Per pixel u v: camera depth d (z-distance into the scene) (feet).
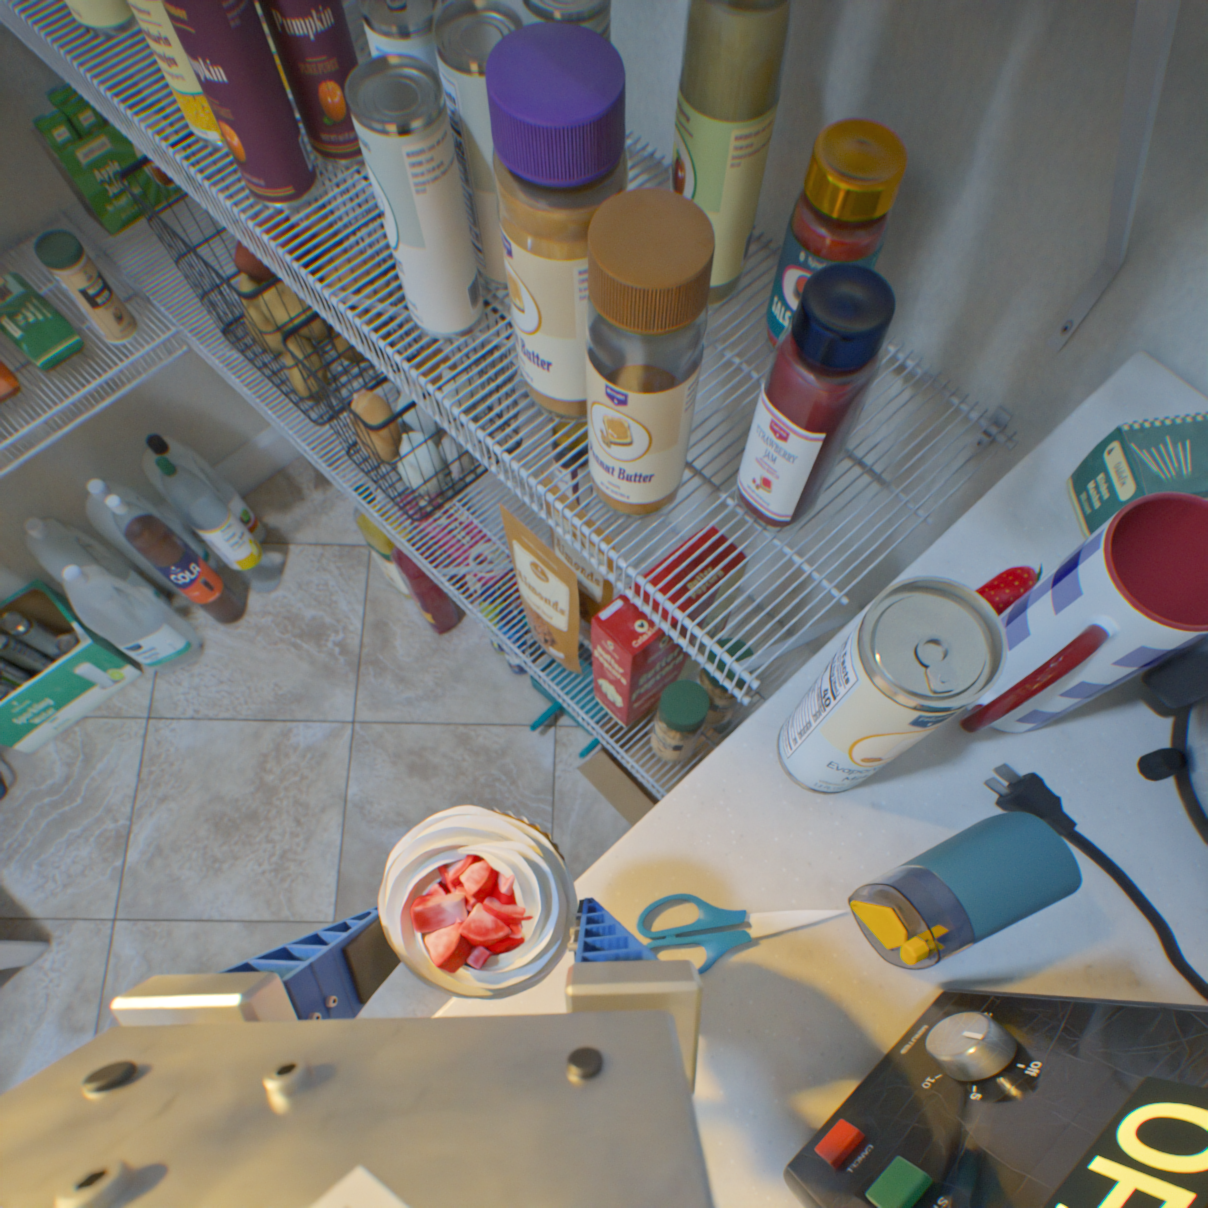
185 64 1.372
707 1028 0.897
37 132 2.594
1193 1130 0.380
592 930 0.418
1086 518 1.062
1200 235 1.013
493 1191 0.169
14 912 3.855
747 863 0.947
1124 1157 0.402
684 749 2.245
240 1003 0.293
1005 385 1.371
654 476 1.213
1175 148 0.968
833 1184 0.638
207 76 1.261
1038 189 1.112
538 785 4.101
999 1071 0.573
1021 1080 0.540
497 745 4.148
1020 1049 0.575
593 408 1.118
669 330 0.940
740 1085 0.883
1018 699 0.805
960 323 1.349
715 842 0.952
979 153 1.135
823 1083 0.887
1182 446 0.976
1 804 3.986
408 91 1.083
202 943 3.847
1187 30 0.886
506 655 4.002
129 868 3.927
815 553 2.165
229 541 3.815
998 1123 0.520
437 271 1.279
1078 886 0.762
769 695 3.100
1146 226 1.049
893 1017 0.907
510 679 4.244
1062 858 0.749
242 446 4.234
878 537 1.918
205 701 4.157
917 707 0.647
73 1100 0.218
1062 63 0.990
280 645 4.250
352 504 4.479
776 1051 0.894
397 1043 0.250
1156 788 0.987
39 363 2.614
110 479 3.817
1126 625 0.718
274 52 1.451
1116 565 0.839
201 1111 0.209
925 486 1.682
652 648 1.932
